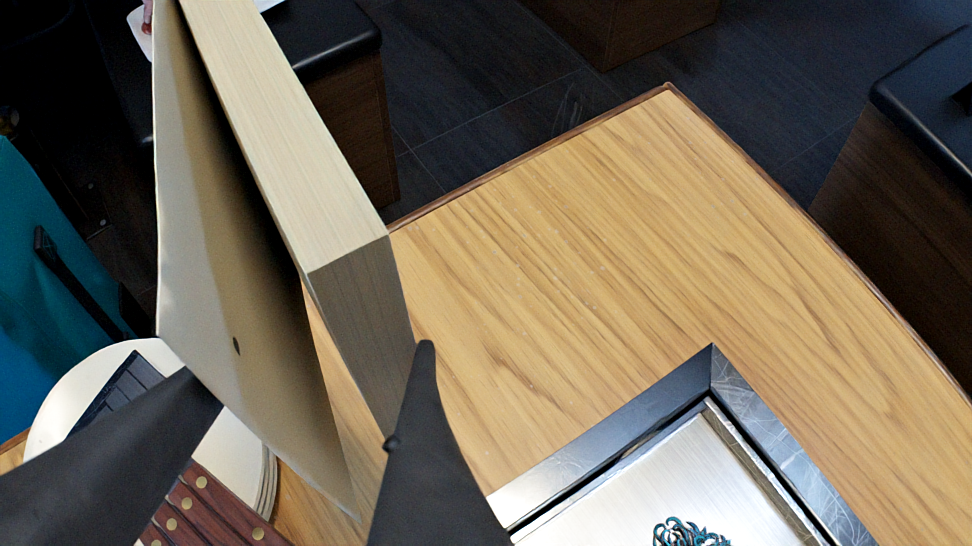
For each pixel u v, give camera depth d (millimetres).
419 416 112
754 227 514
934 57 1041
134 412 108
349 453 426
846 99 1565
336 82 1068
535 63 1595
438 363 458
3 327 730
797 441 428
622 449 424
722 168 543
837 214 1224
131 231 1355
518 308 479
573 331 470
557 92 1547
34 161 1168
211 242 153
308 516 405
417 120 1501
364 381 149
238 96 128
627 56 1581
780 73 1601
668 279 491
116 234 1351
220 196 177
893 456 420
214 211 164
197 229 142
